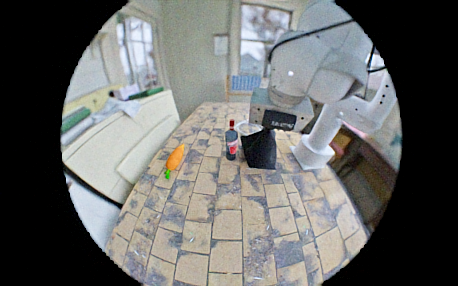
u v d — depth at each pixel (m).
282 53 0.085
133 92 0.466
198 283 0.061
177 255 0.100
